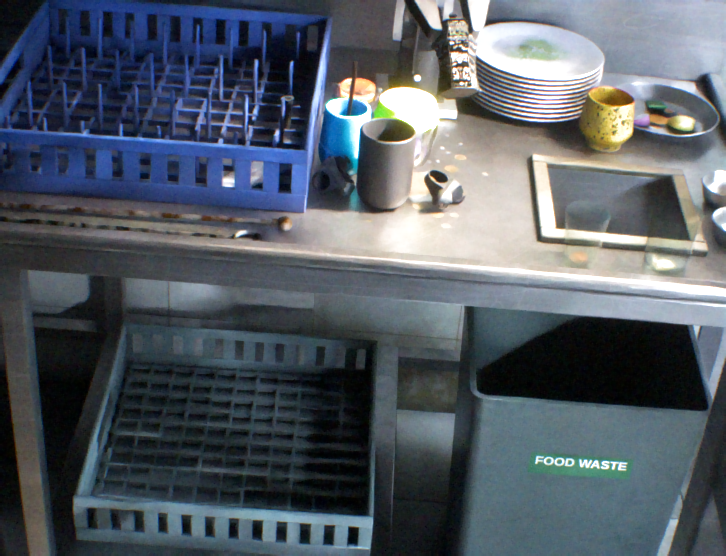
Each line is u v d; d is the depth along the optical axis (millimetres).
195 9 2227
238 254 1771
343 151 1944
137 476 2365
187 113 2099
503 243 1883
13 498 2564
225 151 1838
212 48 2270
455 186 1939
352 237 1858
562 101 2162
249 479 2389
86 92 2122
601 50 2375
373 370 2523
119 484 2339
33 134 1822
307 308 2749
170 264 1780
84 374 2855
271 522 2201
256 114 2105
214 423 2504
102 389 2550
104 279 2621
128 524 2203
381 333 2785
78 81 2155
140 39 2260
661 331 2339
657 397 2314
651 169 2083
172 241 1768
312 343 2592
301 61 2285
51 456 2673
